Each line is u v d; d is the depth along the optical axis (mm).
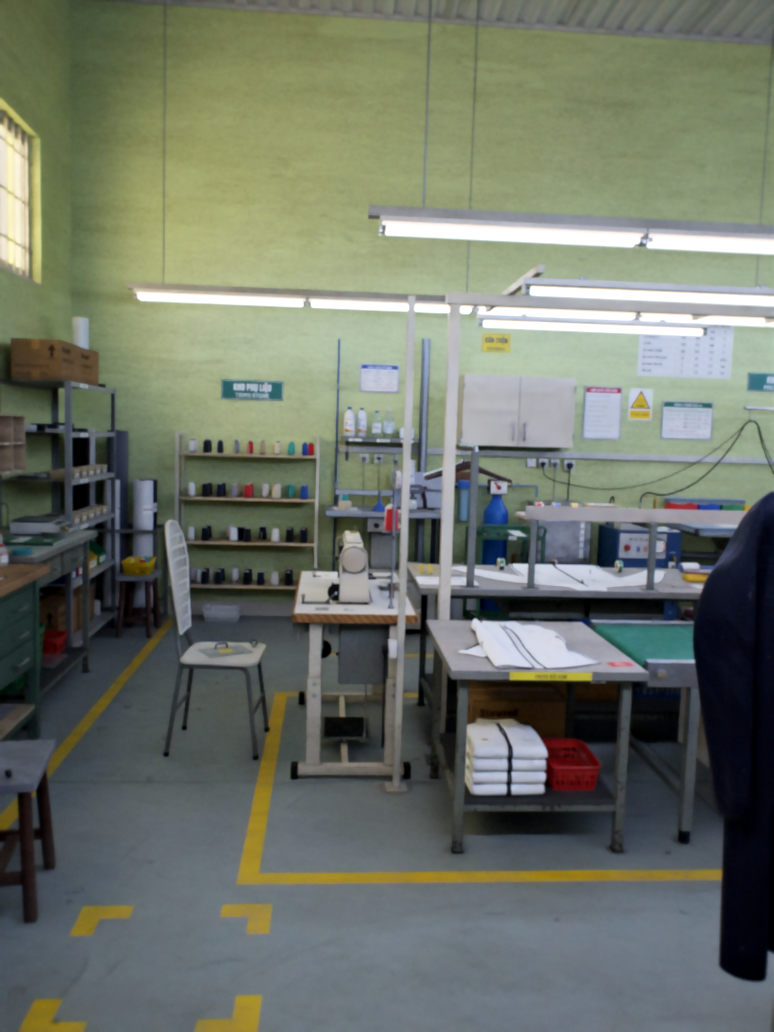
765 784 1549
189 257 6589
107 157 6476
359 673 3707
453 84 6608
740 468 7068
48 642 4947
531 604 4272
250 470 6779
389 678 3666
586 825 3321
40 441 5926
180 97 6472
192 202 6552
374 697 4701
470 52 6594
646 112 6735
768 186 6861
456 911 2693
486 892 2811
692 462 7034
